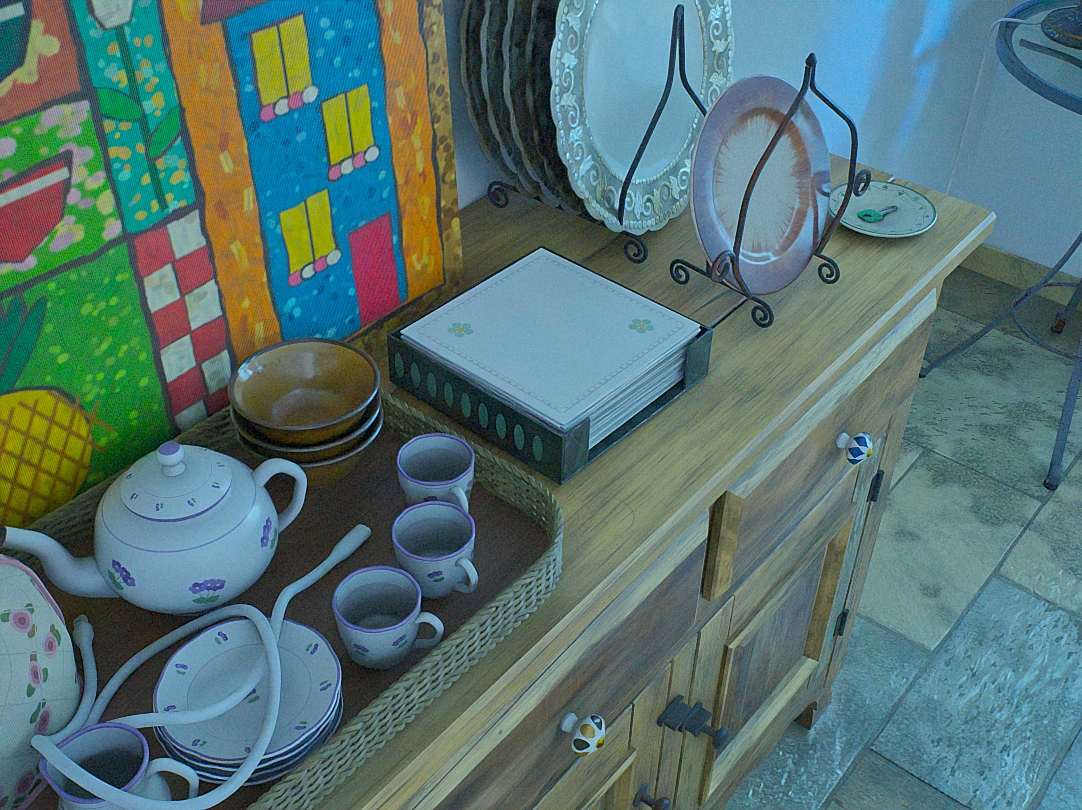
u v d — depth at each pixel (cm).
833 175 148.0
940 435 250.5
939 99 250.7
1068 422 238.7
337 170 106.9
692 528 112.4
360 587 88.7
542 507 98.0
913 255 134.8
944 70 246.1
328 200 107.3
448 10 125.9
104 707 84.4
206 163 95.8
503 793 100.8
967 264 297.5
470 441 101.1
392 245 115.8
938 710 198.6
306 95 101.2
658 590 109.5
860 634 210.3
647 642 112.7
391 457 105.2
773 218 125.4
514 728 97.2
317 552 96.6
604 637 104.2
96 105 86.7
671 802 147.8
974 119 273.6
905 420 160.4
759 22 178.3
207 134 94.9
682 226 138.4
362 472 103.7
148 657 87.8
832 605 166.6
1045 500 236.9
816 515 146.4
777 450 121.3
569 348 110.5
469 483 97.2
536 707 98.9
